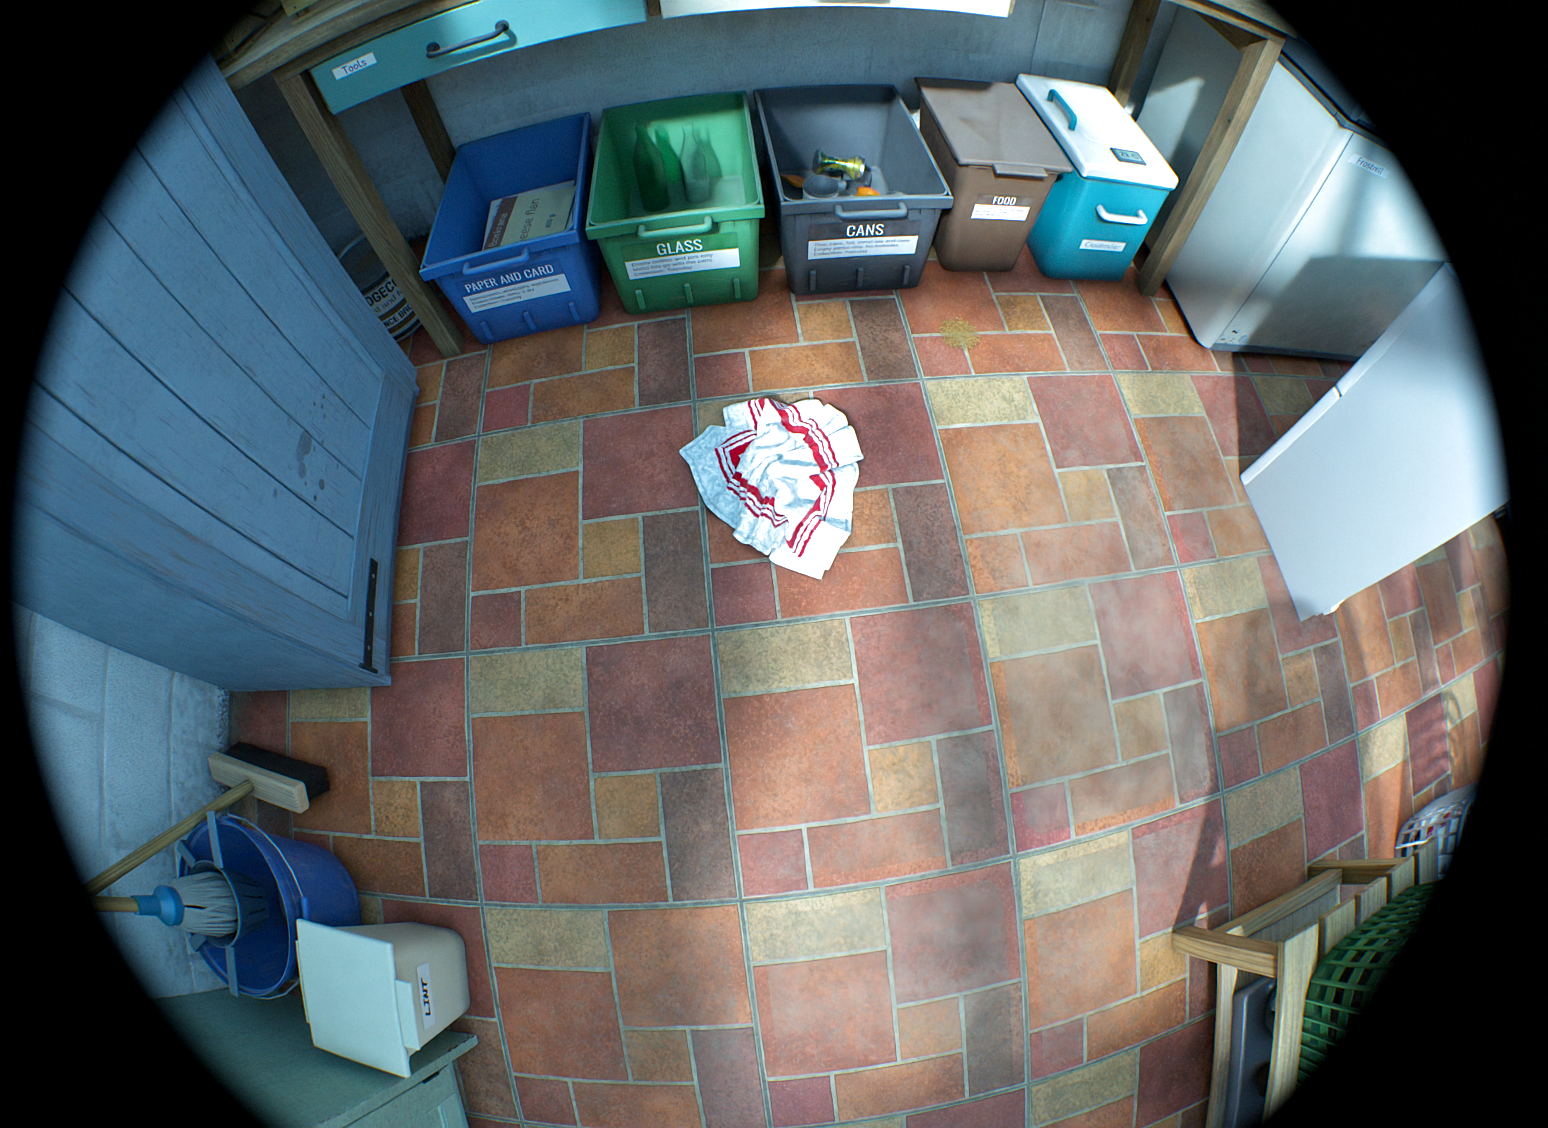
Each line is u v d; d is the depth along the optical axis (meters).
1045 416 1.256
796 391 1.291
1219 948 0.745
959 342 1.321
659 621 1.145
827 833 1.015
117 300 0.431
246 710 1.104
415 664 1.131
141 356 0.491
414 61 0.677
